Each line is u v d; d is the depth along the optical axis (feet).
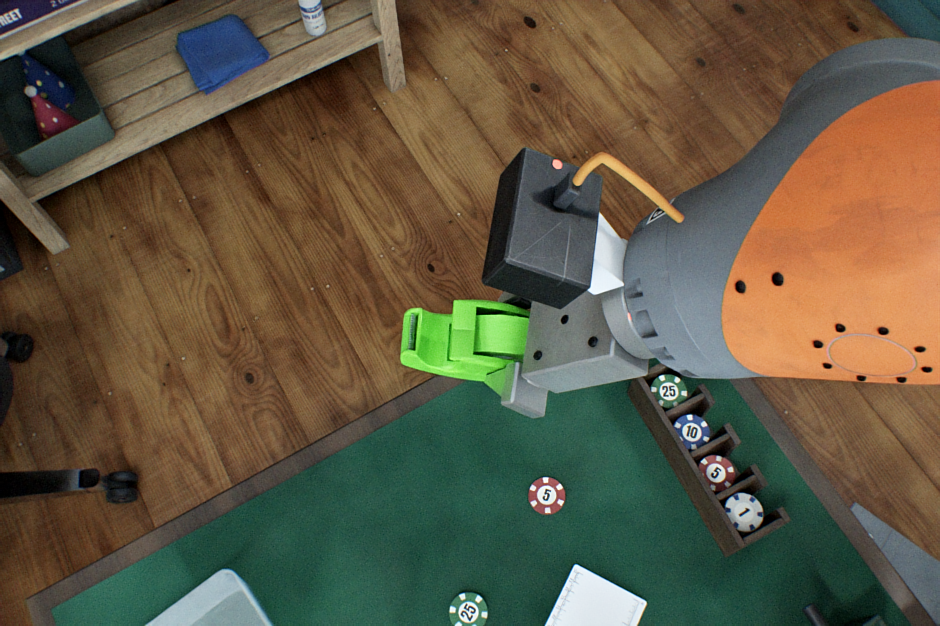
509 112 6.602
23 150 5.745
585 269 1.322
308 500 2.893
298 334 5.823
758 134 6.455
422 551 2.809
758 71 6.723
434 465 2.935
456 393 3.048
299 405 5.599
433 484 2.906
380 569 2.786
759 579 2.738
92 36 6.369
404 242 6.118
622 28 6.953
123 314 5.925
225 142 6.551
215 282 6.017
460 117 6.593
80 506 5.335
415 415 3.016
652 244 1.369
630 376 1.578
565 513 2.851
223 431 5.533
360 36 6.124
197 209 6.289
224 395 5.643
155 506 5.326
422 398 3.050
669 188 6.261
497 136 6.505
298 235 6.167
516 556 2.794
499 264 1.298
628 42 6.886
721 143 6.427
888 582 2.725
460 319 1.773
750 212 1.196
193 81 5.986
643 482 2.890
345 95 6.719
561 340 1.626
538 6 7.081
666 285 1.329
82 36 6.313
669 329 1.350
